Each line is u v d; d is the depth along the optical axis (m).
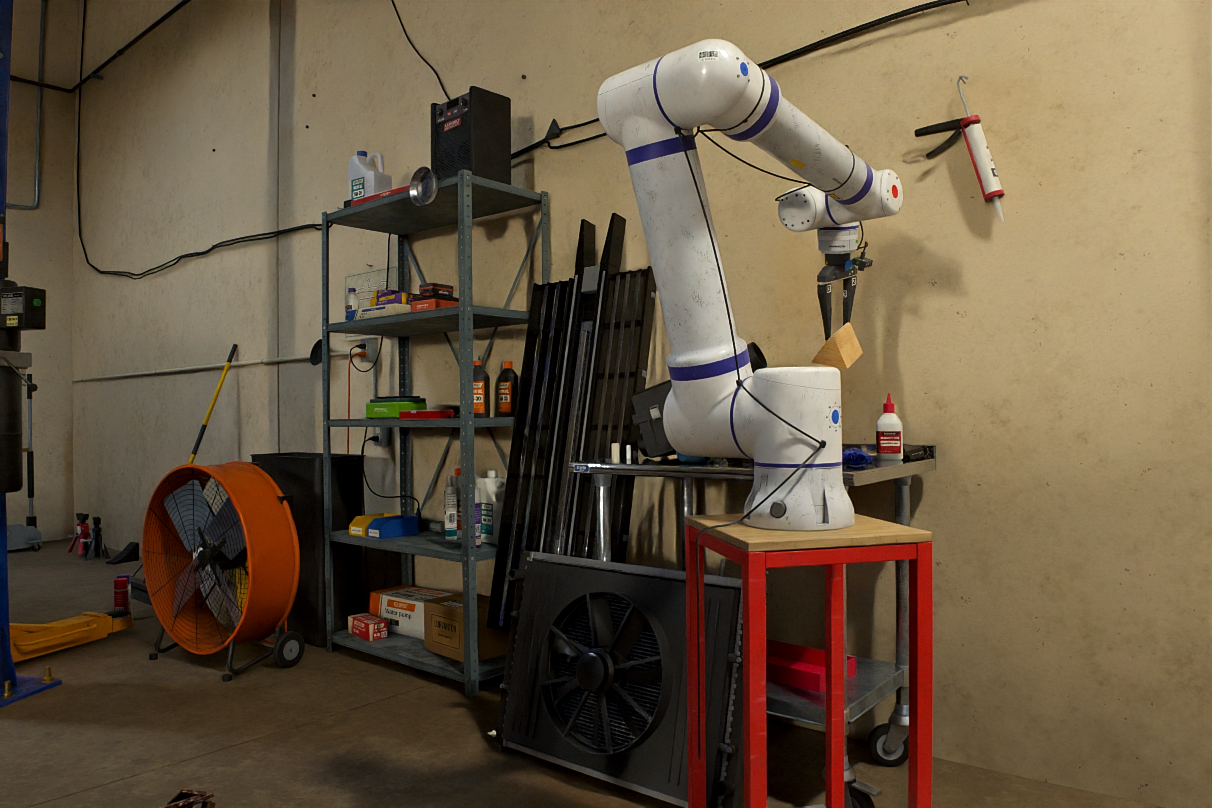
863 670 2.366
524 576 2.634
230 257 5.218
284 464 3.855
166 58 5.889
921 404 2.486
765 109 1.438
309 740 2.657
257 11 5.034
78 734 2.673
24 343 6.812
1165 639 2.075
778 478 1.471
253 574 3.251
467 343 3.087
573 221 3.370
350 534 3.603
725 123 1.440
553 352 3.216
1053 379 2.252
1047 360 2.262
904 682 2.377
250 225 5.055
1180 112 2.049
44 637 3.507
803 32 2.723
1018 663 2.306
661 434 2.539
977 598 2.380
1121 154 2.139
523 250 3.551
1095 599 2.182
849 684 2.248
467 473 3.076
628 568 2.404
